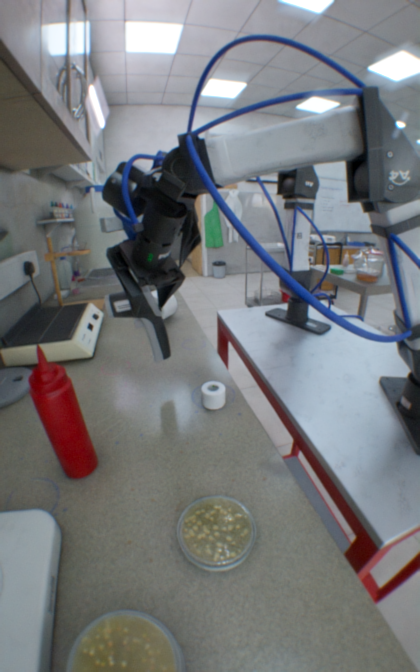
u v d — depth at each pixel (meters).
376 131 0.226
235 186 4.916
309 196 0.597
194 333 0.803
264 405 1.802
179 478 0.349
